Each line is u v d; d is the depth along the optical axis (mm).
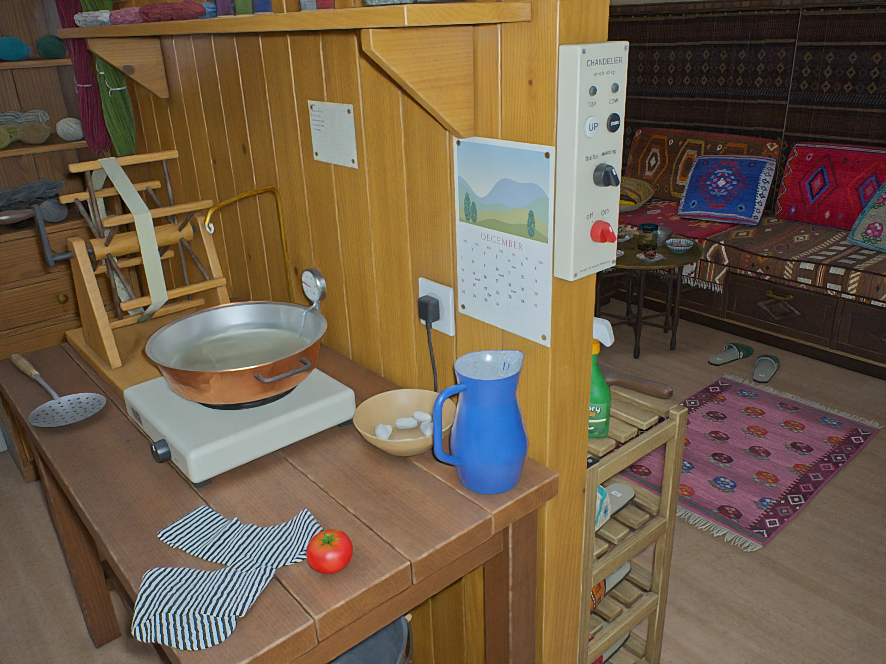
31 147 2210
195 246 1589
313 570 929
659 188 4016
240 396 1135
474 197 1079
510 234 1042
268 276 1724
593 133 917
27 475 2503
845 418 2693
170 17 1362
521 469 1066
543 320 1041
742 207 3483
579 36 906
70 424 1303
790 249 3234
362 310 1427
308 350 1179
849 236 3154
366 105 1223
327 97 1307
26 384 1460
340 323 1511
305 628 845
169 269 2266
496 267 1086
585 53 872
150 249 1361
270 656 821
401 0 927
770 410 2768
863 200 3258
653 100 4103
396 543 971
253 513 1043
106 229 1584
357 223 1350
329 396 1216
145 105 2019
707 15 3726
